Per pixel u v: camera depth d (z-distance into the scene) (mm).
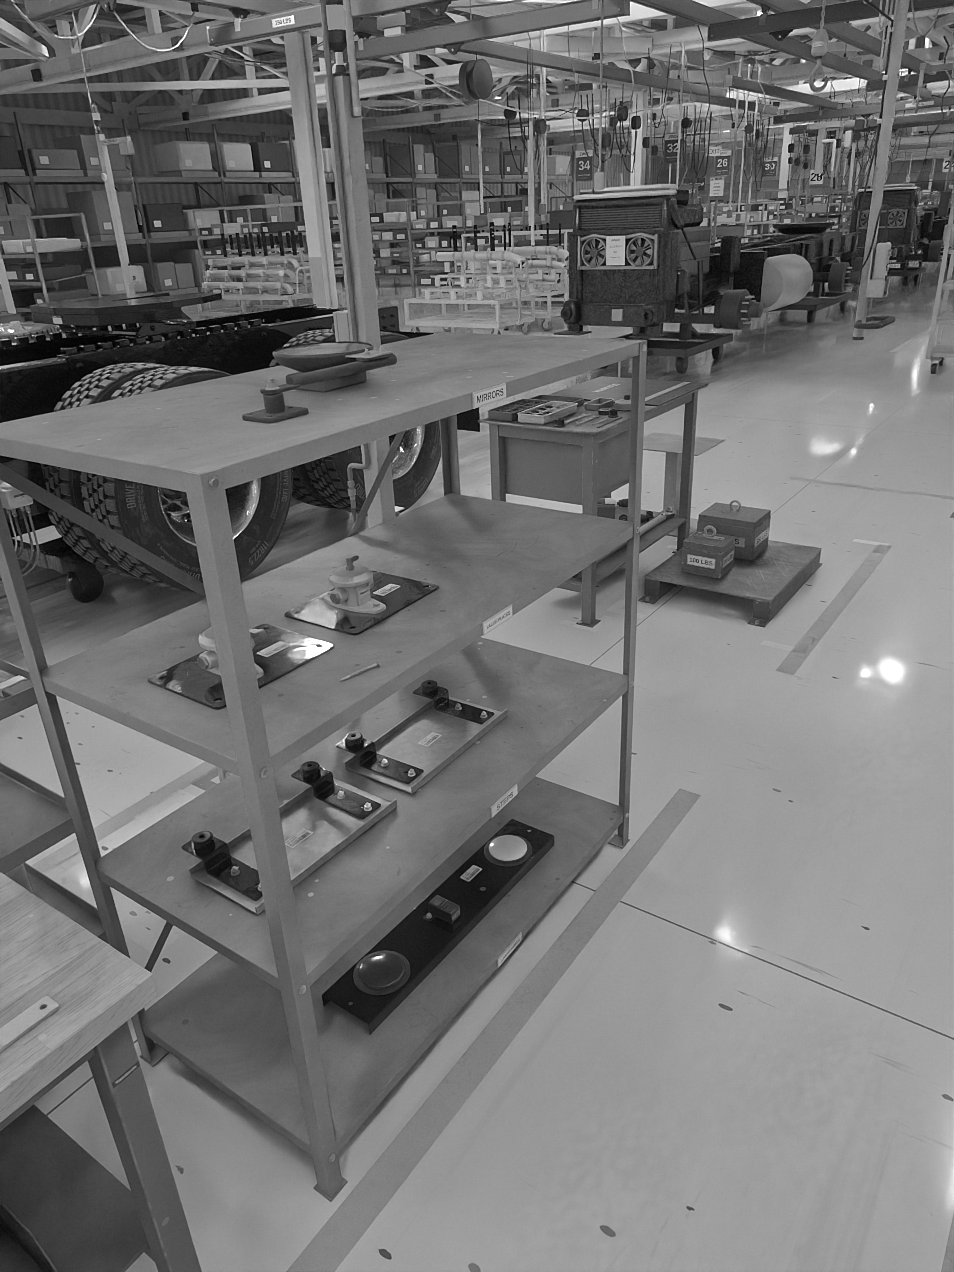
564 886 2367
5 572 1525
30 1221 1522
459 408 1533
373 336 2812
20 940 1297
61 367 4262
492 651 2620
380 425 1376
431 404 1469
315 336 5040
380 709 2338
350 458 4858
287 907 1436
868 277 4268
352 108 2529
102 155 8192
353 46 2467
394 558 2090
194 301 4789
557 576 1959
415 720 2265
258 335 5170
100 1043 1224
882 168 4094
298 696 1501
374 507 3044
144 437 1327
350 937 1606
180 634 1751
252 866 1776
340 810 1933
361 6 8427
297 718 1434
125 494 3781
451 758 2091
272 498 4461
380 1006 1965
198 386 1733
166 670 1599
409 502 5376
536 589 1894
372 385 1658
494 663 2549
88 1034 1159
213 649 1533
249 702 1269
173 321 4489
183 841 1869
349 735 2104
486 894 2275
